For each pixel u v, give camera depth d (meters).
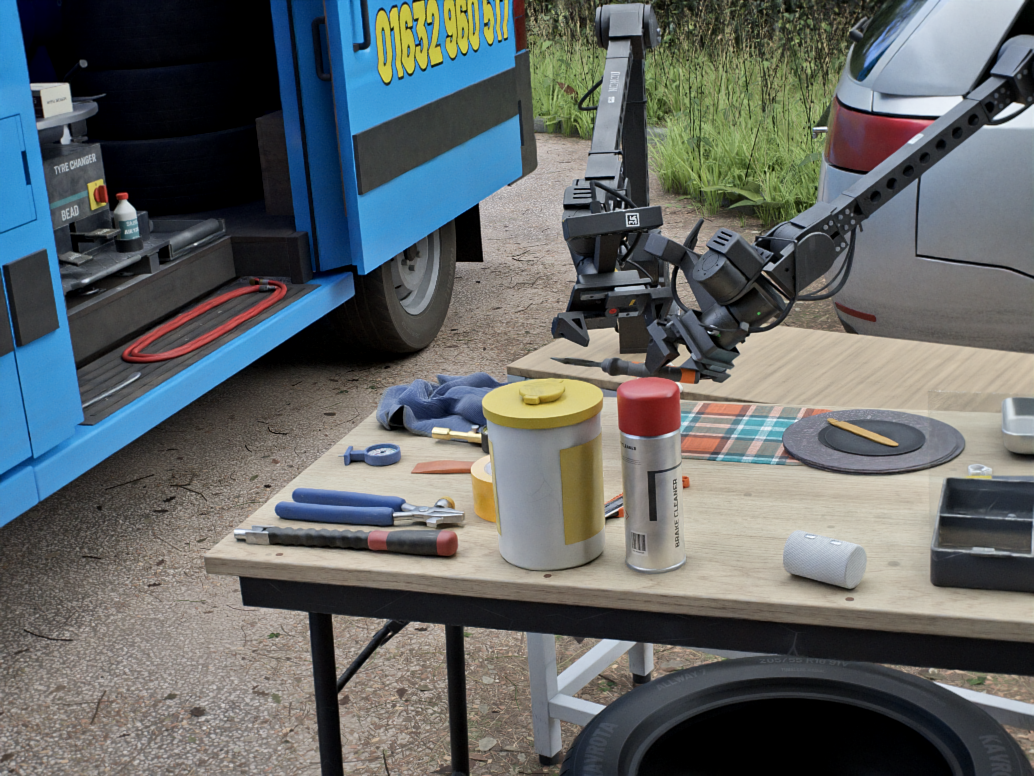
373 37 4.471
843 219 1.930
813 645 1.589
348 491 1.948
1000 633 1.516
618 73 2.292
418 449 2.073
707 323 1.937
